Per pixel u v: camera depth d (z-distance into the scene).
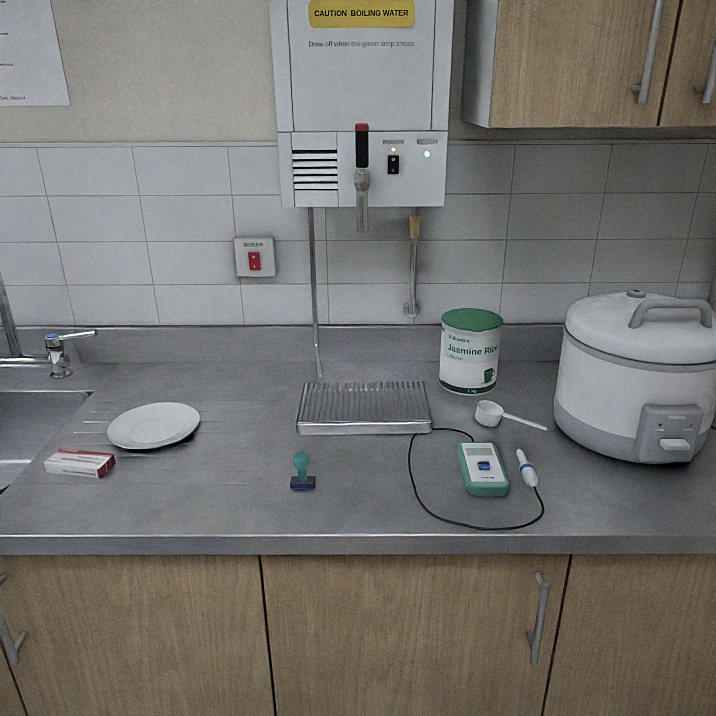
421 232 1.295
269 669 1.009
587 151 1.224
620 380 0.958
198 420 1.135
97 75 1.173
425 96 1.003
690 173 1.242
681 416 0.933
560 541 0.865
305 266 1.328
